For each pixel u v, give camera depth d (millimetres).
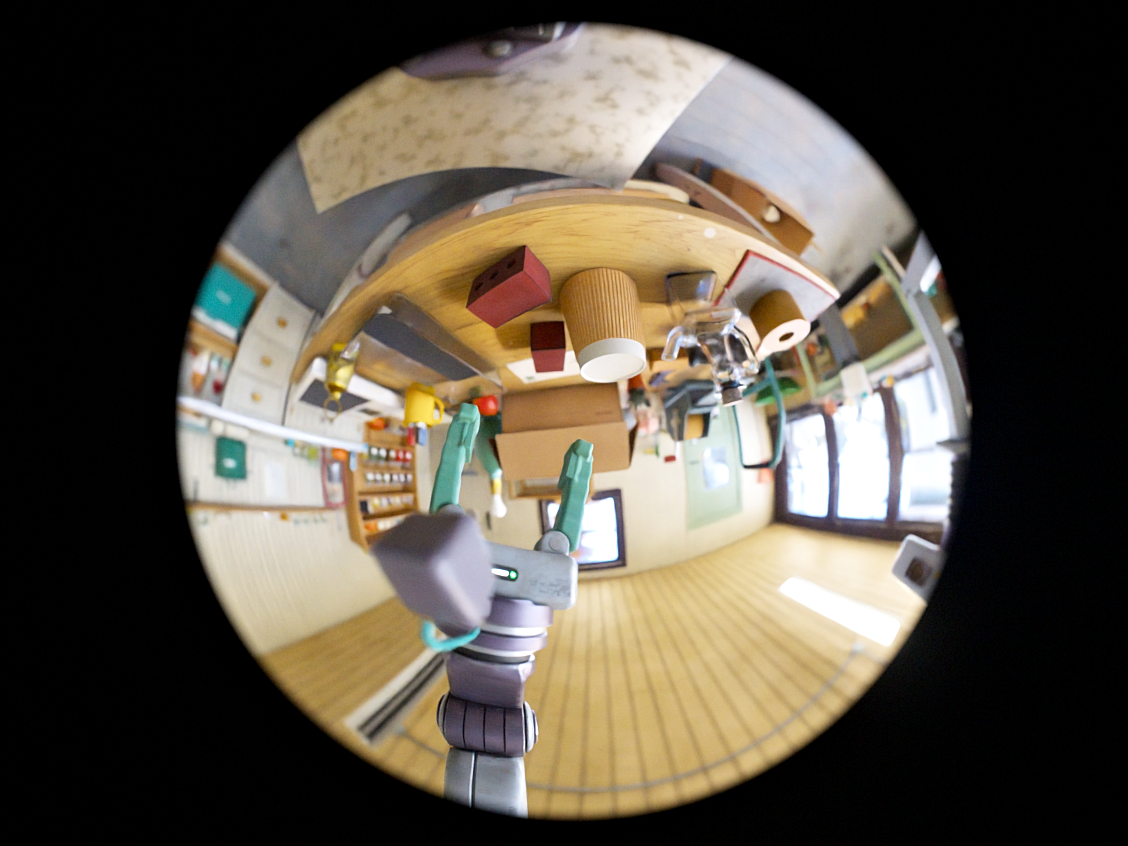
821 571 531
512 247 156
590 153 112
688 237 139
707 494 2392
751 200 187
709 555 2126
